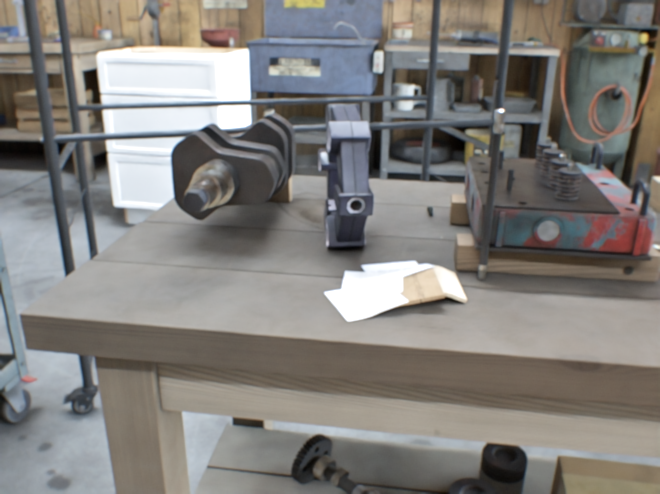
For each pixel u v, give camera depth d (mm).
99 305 669
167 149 2986
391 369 608
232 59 2946
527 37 3959
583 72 3582
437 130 4260
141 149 3012
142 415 713
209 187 743
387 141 3751
